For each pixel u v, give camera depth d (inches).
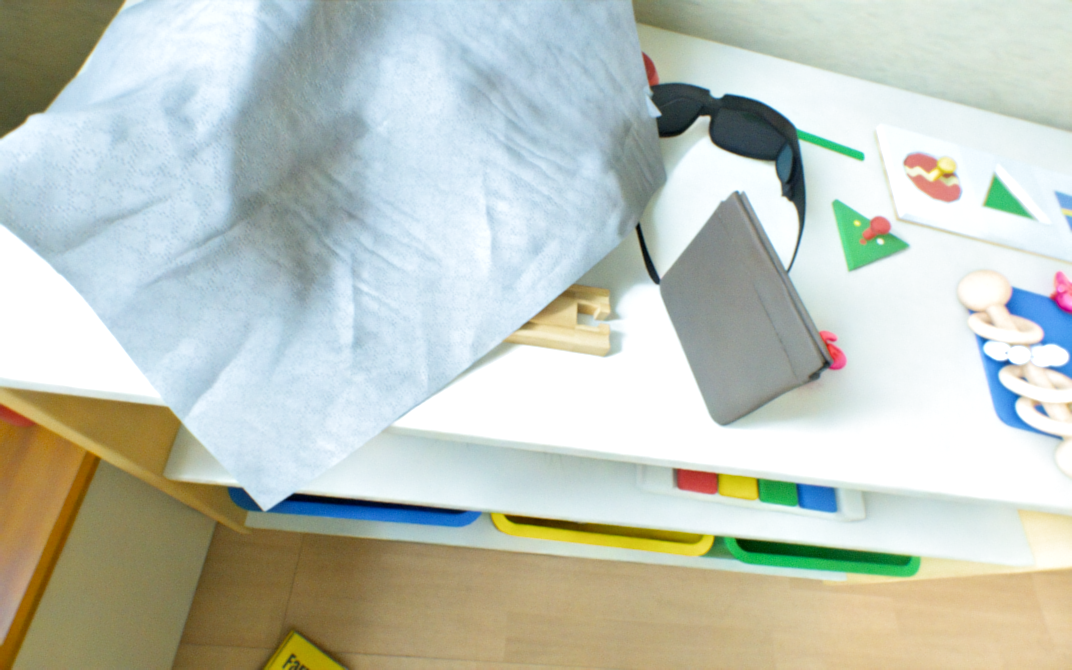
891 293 15.76
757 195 16.41
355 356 11.35
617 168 12.96
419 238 11.97
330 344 11.31
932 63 20.93
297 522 29.87
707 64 18.79
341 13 10.77
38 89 24.60
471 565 32.93
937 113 20.45
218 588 29.79
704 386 12.63
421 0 11.91
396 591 31.50
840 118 19.02
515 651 31.42
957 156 18.80
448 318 11.85
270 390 10.81
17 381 10.21
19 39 22.43
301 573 30.91
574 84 13.32
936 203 17.40
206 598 29.48
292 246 10.76
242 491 24.45
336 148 11.09
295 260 10.88
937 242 17.18
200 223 9.61
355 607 30.73
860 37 20.22
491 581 32.78
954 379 14.82
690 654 33.30
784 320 10.02
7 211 8.56
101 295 9.72
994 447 14.08
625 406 12.40
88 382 10.29
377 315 11.58
